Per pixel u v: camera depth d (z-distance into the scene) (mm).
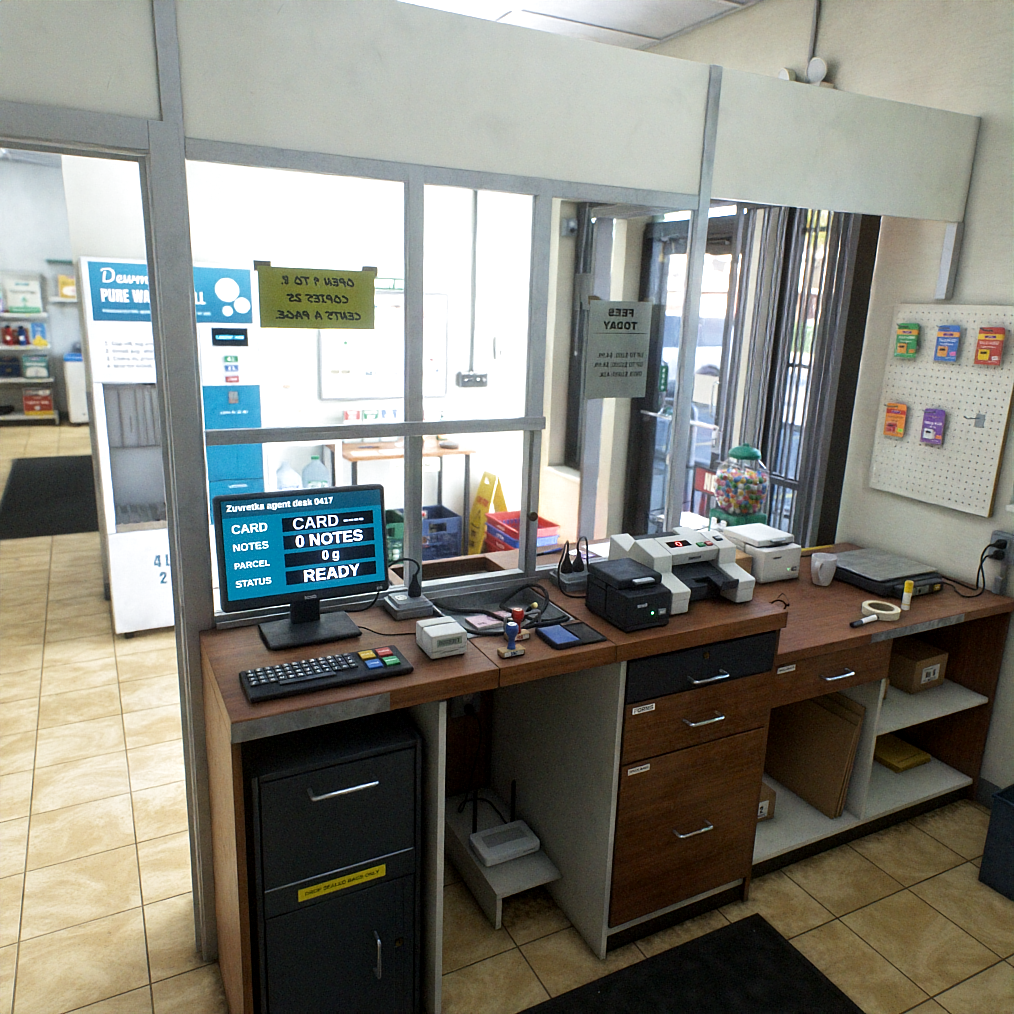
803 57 3453
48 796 2882
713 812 2311
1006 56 2730
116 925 2320
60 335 10264
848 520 3441
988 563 2922
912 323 3044
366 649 1906
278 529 1897
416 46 1903
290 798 1738
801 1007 2124
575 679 2236
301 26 1784
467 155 2019
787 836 2657
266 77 1775
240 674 1733
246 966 1740
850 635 2473
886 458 3222
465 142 2009
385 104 1902
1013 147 2731
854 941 2355
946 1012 2137
